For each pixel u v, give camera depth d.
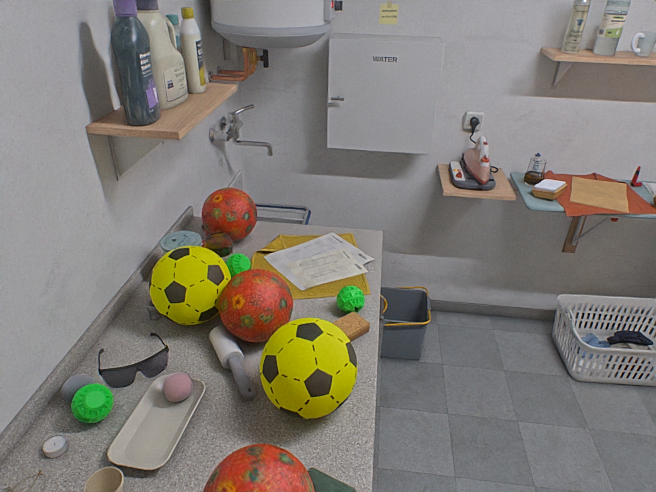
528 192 2.038
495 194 2.009
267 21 1.558
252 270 1.144
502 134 2.189
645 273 2.471
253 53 1.854
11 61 0.855
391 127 2.064
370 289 1.381
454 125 2.192
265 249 1.513
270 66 2.148
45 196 0.971
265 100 2.230
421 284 2.659
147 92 1.068
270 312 1.089
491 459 1.925
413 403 2.155
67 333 1.079
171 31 1.216
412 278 2.645
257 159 2.385
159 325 1.224
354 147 2.128
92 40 1.084
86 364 1.103
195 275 1.122
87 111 1.087
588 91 2.055
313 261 1.494
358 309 1.256
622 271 2.479
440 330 2.582
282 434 0.957
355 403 1.028
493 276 2.581
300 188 2.441
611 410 2.152
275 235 1.629
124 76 1.034
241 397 1.034
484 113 2.150
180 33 1.274
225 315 1.105
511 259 2.516
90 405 0.930
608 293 2.556
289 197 2.474
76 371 1.084
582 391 2.242
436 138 2.232
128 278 1.333
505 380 2.288
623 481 1.858
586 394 2.227
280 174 2.413
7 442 0.895
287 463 0.727
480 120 2.145
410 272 2.627
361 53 1.924
